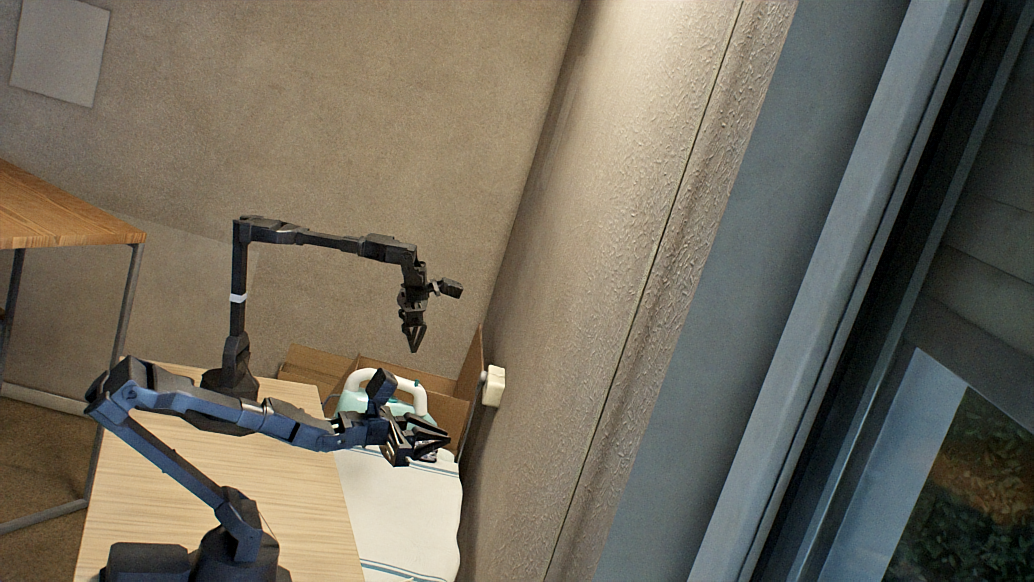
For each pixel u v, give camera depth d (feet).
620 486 3.277
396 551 6.292
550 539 4.200
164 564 4.810
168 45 11.247
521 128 11.653
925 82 2.511
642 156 4.601
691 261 3.188
